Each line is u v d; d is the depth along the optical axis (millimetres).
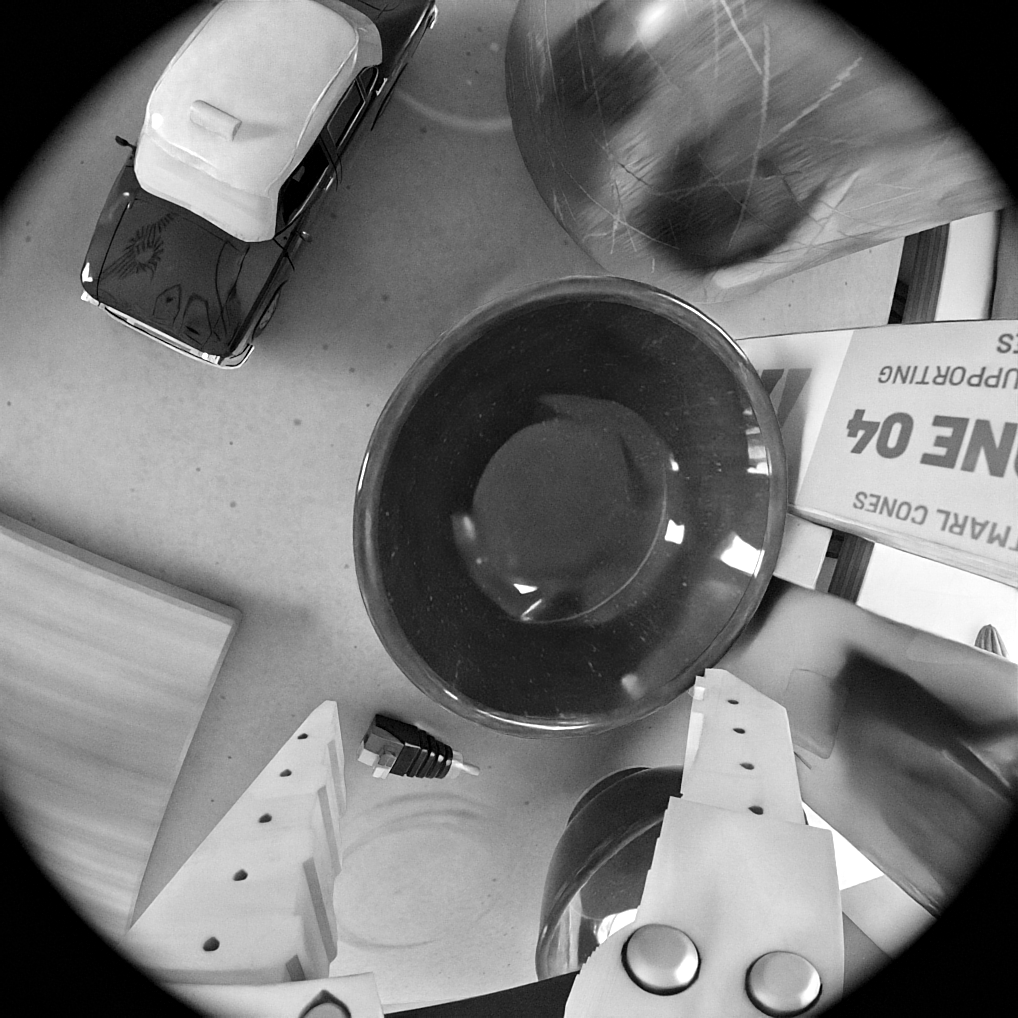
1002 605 270
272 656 167
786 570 225
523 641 157
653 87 104
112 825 149
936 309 204
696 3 83
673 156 114
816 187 101
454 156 150
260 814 66
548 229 163
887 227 109
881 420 125
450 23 140
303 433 155
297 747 82
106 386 136
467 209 155
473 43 143
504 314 110
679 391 146
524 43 136
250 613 162
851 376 137
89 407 136
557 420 159
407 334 158
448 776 184
